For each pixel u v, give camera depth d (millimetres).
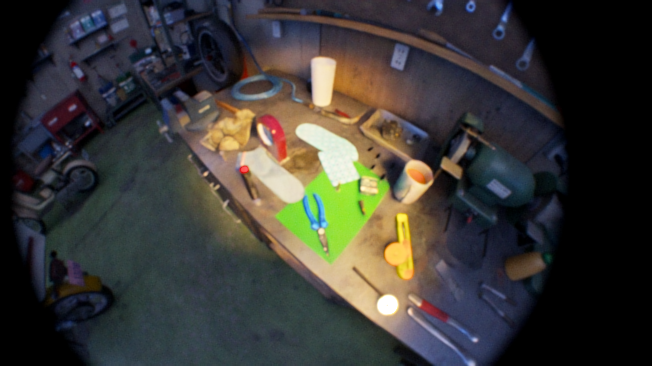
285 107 724
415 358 545
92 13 1382
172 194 1515
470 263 320
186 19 842
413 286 320
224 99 804
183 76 1077
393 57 494
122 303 915
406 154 510
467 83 379
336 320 905
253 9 763
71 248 1137
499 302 242
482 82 341
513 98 289
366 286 337
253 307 979
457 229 381
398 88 578
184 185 1569
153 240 1249
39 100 1423
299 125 651
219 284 1068
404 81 543
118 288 981
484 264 309
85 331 717
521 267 238
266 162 537
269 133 467
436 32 346
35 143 1419
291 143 598
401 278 334
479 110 392
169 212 1405
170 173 1667
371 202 453
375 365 700
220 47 756
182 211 1409
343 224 425
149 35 2360
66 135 2043
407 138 570
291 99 760
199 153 599
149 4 1414
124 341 746
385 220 424
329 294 902
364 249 387
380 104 681
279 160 530
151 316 891
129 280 1032
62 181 1256
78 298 632
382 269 354
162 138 2024
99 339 709
